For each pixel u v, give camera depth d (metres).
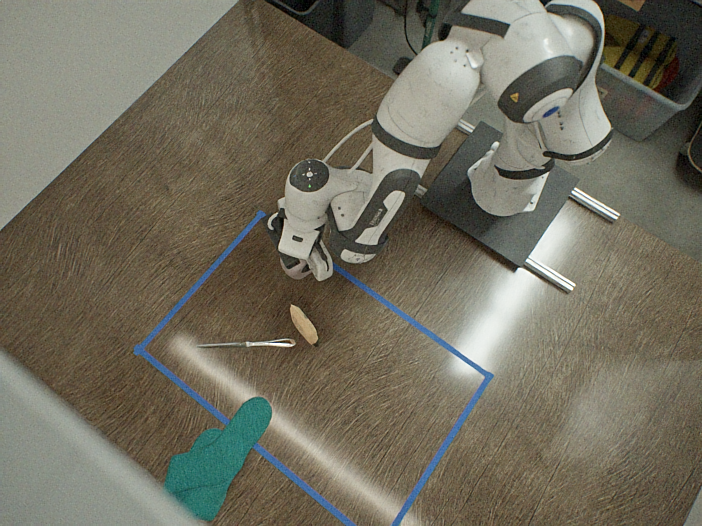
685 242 2.205
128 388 1.170
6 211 1.271
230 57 1.462
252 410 1.154
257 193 1.328
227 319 1.222
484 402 1.166
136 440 1.135
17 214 1.304
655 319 1.230
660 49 2.277
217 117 1.399
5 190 1.233
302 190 0.911
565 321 1.227
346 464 1.122
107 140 1.374
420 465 1.123
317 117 1.402
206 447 1.124
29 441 0.162
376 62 2.491
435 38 2.539
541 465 1.125
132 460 1.122
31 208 1.310
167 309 1.229
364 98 1.422
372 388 1.174
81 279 1.251
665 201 2.266
